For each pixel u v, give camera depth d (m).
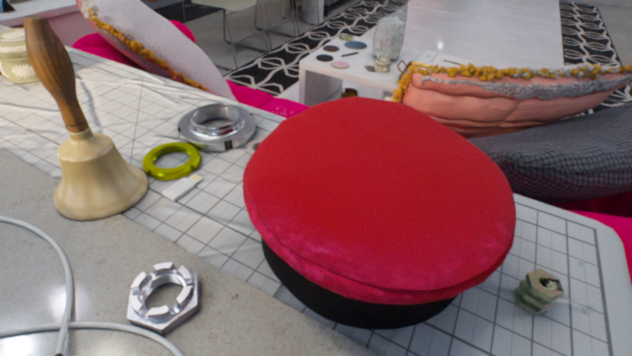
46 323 0.237
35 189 0.336
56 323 0.234
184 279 0.249
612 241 0.322
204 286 0.264
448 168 0.258
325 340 0.237
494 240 0.222
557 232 0.328
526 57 3.341
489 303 0.267
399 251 0.205
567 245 0.316
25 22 0.239
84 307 0.247
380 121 0.300
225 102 0.489
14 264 0.272
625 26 4.346
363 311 0.233
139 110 0.461
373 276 0.196
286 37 3.473
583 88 0.959
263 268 0.282
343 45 2.143
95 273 0.269
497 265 0.218
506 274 0.289
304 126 0.292
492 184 0.257
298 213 0.221
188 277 0.249
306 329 0.242
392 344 0.240
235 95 1.682
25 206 0.319
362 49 2.104
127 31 1.043
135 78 0.533
